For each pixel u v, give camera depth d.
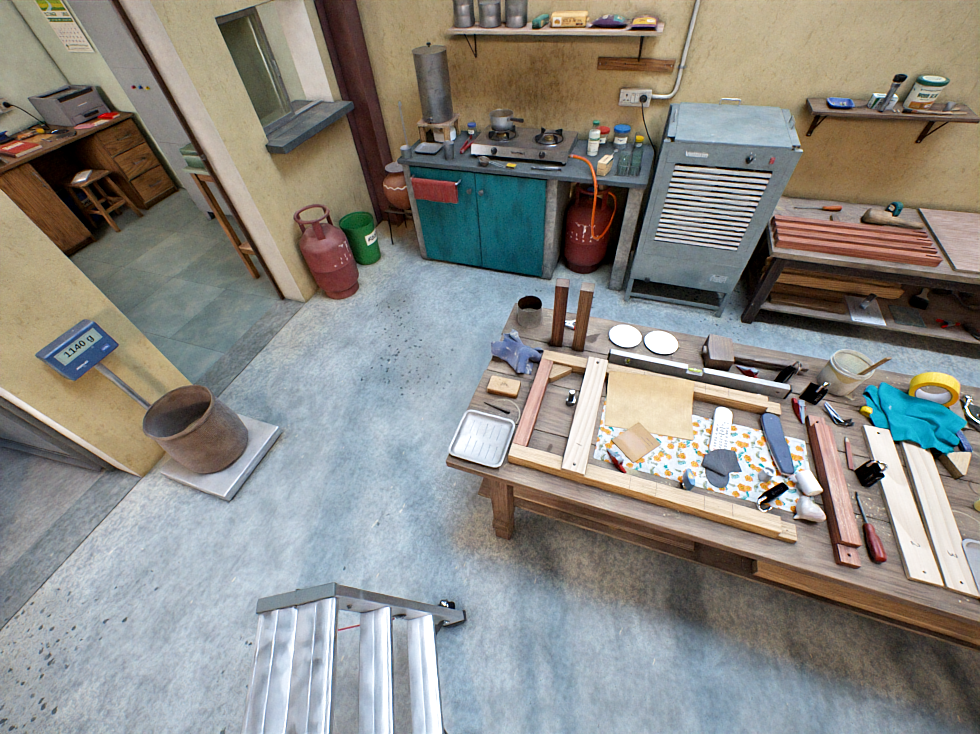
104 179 3.772
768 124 2.103
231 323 2.955
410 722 1.477
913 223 2.273
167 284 3.311
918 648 1.533
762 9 2.058
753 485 1.211
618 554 1.804
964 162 2.227
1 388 1.590
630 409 1.404
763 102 2.321
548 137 2.569
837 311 2.470
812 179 2.511
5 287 1.538
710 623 1.620
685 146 2.061
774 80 2.238
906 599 1.007
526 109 2.753
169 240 3.756
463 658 1.591
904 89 2.100
